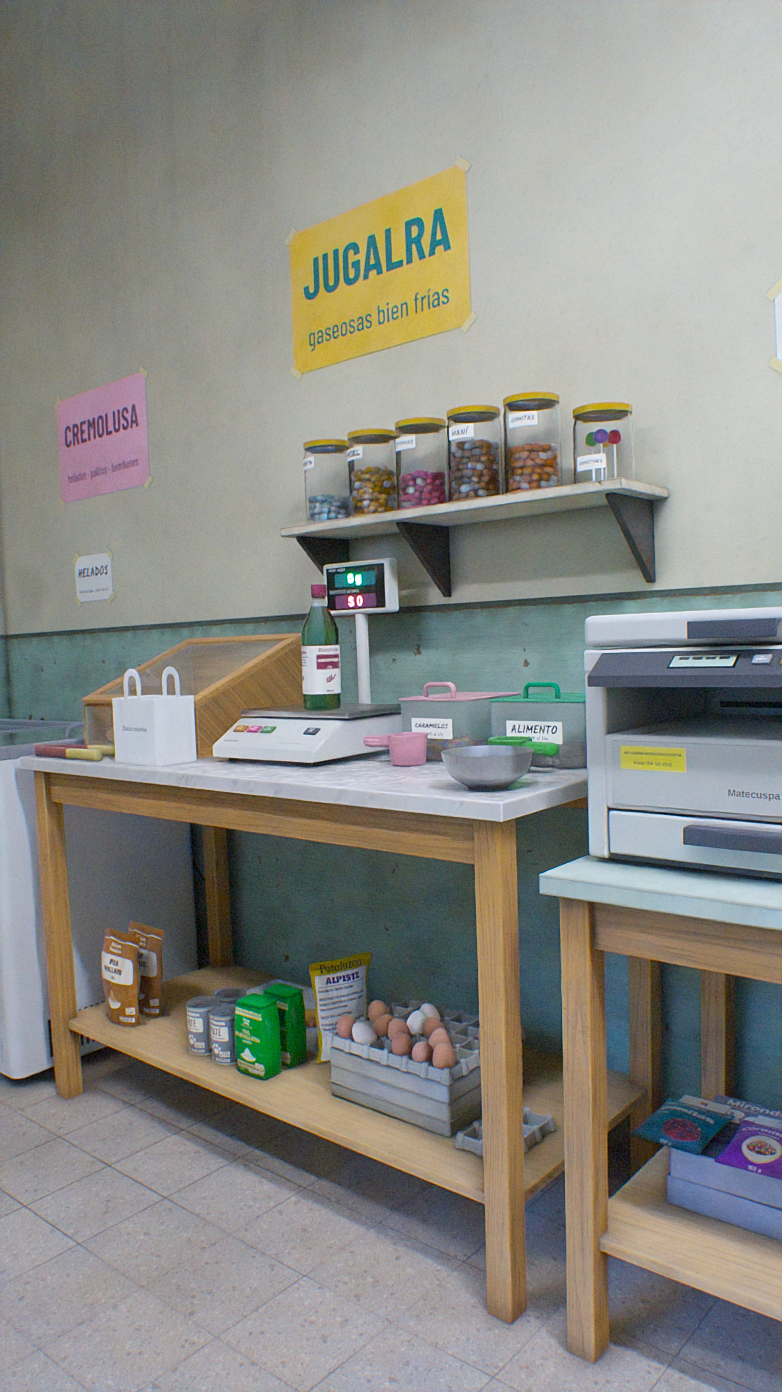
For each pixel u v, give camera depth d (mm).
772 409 1725
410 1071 1783
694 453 1826
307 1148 2108
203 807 1949
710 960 1279
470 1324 1528
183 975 2683
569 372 1984
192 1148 2122
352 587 2232
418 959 2366
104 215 2980
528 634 2095
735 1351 1434
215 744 2087
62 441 3213
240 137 2561
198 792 1956
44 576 3346
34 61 3186
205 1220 1845
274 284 2517
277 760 1967
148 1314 1575
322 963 2080
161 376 2848
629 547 1928
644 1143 1912
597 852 1450
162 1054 2156
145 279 2867
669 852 1373
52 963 2359
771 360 1717
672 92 1793
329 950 2565
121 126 2896
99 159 2979
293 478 2523
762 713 1651
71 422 3170
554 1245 1726
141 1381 1422
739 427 1767
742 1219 1426
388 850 1636
